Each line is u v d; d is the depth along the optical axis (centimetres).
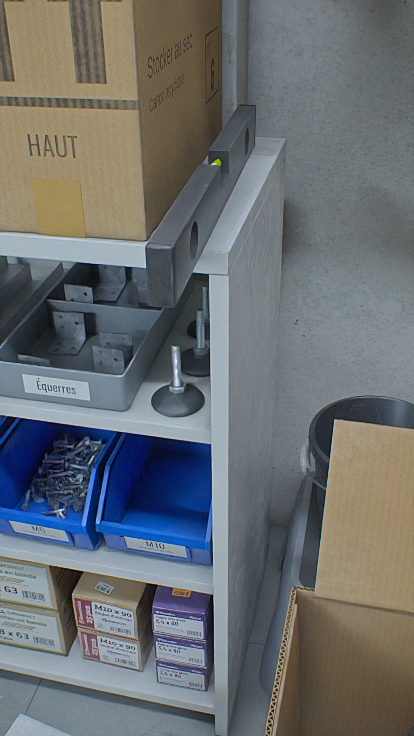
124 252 69.0
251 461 99.5
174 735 110.8
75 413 83.2
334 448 78.7
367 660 86.4
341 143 104.6
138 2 58.7
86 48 60.1
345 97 101.1
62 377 82.2
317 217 111.3
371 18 95.0
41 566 103.2
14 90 63.3
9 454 101.3
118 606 104.3
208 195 66.6
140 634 107.8
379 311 117.3
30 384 83.9
